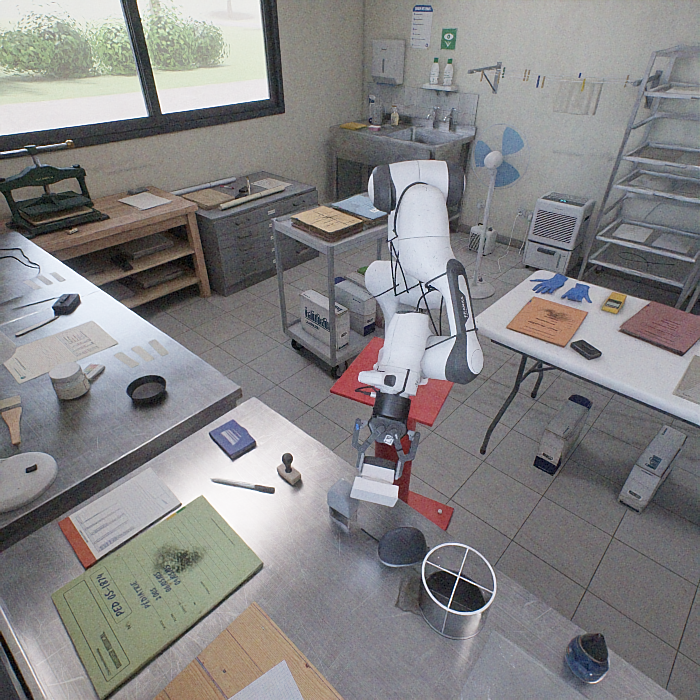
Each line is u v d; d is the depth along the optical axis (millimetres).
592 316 2071
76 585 940
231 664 836
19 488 1111
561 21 3497
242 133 4026
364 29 4554
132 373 1489
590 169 3774
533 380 2884
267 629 881
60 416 1334
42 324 1707
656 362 1806
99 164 3310
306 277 3977
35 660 847
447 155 4125
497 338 1973
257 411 1349
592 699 800
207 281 3629
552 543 2014
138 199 3334
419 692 804
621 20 3276
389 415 954
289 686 809
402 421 978
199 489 1133
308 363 3016
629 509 2149
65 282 1972
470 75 4078
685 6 3050
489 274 4024
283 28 3940
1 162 2918
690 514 2137
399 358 968
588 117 3635
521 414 2643
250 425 1304
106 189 3405
